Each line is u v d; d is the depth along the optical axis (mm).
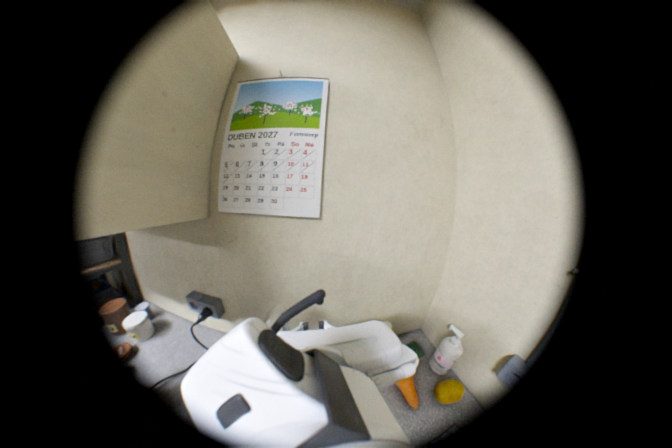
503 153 183
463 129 291
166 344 184
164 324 241
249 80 257
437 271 372
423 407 122
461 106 275
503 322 135
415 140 322
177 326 263
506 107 145
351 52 278
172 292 301
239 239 309
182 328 267
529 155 123
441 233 357
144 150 107
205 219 295
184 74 125
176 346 197
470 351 179
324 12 244
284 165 294
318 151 297
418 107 313
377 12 254
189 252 298
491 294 189
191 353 202
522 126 123
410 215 340
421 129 320
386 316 371
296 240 321
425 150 327
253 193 293
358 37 271
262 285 325
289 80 270
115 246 250
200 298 287
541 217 107
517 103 117
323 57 275
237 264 314
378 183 324
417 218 343
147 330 171
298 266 328
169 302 303
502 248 189
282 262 324
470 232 290
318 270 333
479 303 214
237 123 271
